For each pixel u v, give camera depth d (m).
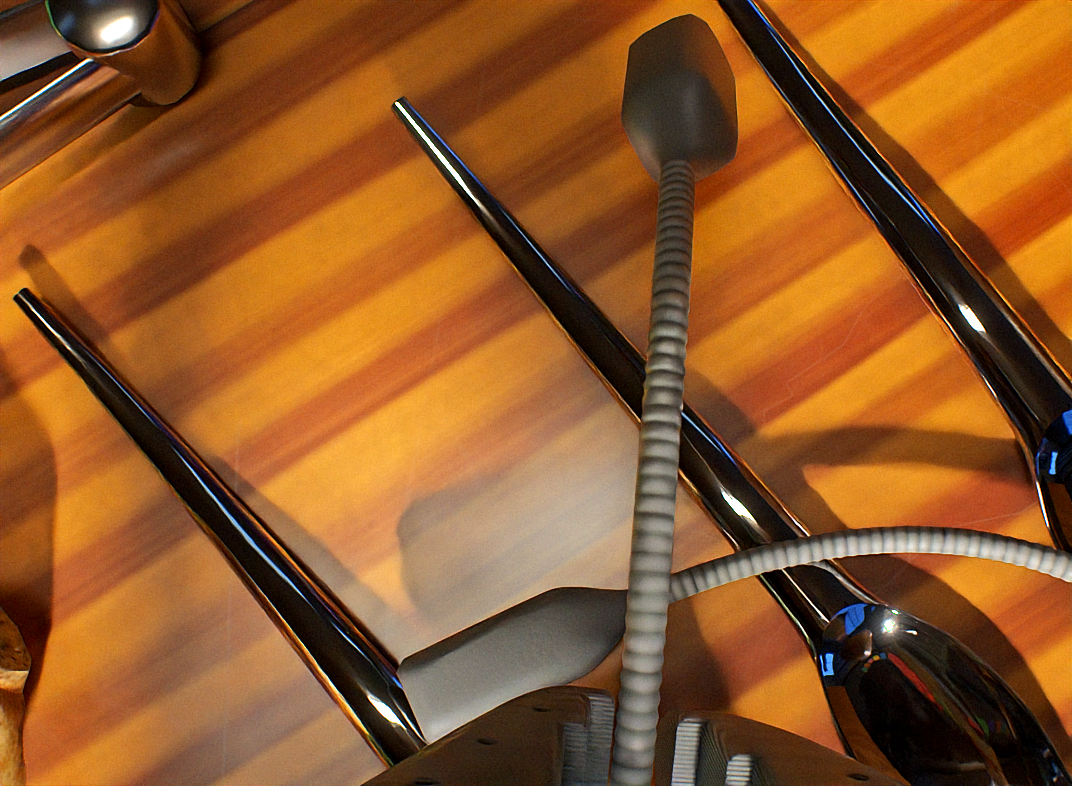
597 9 0.233
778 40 0.229
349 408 0.228
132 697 0.225
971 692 0.217
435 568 0.225
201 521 0.224
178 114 0.234
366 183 0.232
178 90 0.230
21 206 0.233
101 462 0.229
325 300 0.230
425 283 0.230
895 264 0.228
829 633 0.216
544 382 0.228
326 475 0.227
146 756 0.224
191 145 0.233
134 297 0.231
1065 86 0.230
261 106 0.234
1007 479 0.224
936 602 0.222
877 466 0.224
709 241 0.229
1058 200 0.228
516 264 0.227
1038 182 0.228
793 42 0.232
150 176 0.233
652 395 0.140
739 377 0.227
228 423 0.229
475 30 0.234
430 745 0.120
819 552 0.213
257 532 0.223
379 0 0.235
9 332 0.231
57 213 0.233
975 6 0.231
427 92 0.233
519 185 0.231
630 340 0.225
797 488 0.225
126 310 0.231
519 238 0.227
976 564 0.222
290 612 0.219
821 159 0.230
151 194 0.233
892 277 0.227
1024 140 0.229
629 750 0.136
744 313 0.228
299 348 0.229
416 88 0.233
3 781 0.202
